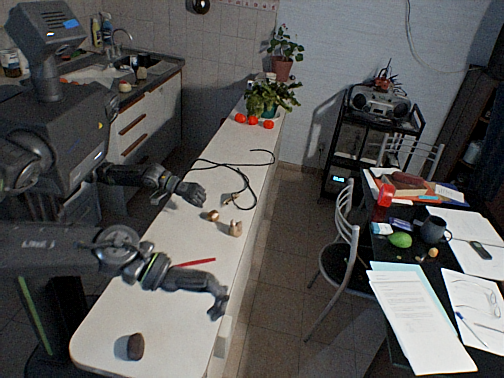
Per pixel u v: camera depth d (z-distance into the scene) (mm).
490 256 1456
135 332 847
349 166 2701
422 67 2663
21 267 461
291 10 2625
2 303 1808
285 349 1801
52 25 727
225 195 1372
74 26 773
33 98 857
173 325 876
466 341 1112
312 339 1869
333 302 1641
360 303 2115
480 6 2390
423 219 1678
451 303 1239
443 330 1134
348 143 2735
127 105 2151
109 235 519
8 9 2018
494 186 2268
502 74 2182
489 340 1127
